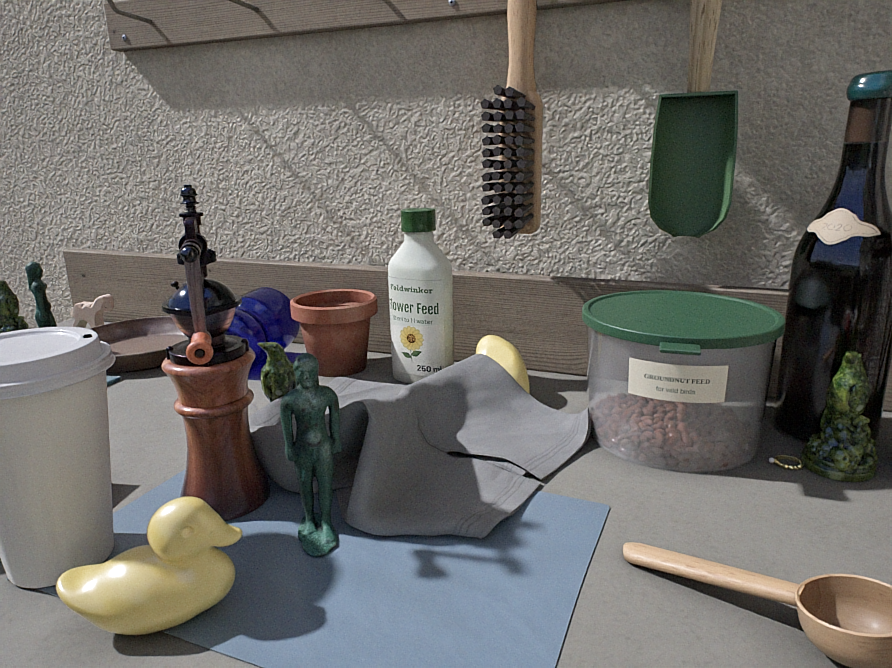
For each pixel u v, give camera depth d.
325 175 0.826
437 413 0.576
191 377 0.422
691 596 0.369
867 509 0.452
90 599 0.335
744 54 0.616
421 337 0.684
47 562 0.382
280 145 0.841
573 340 0.711
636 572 0.390
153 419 0.629
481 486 0.481
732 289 0.636
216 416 0.435
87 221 1.013
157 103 0.902
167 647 0.340
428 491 0.474
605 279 0.695
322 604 0.367
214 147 0.883
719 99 0.601
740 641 0.336
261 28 0.789
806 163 0.619
